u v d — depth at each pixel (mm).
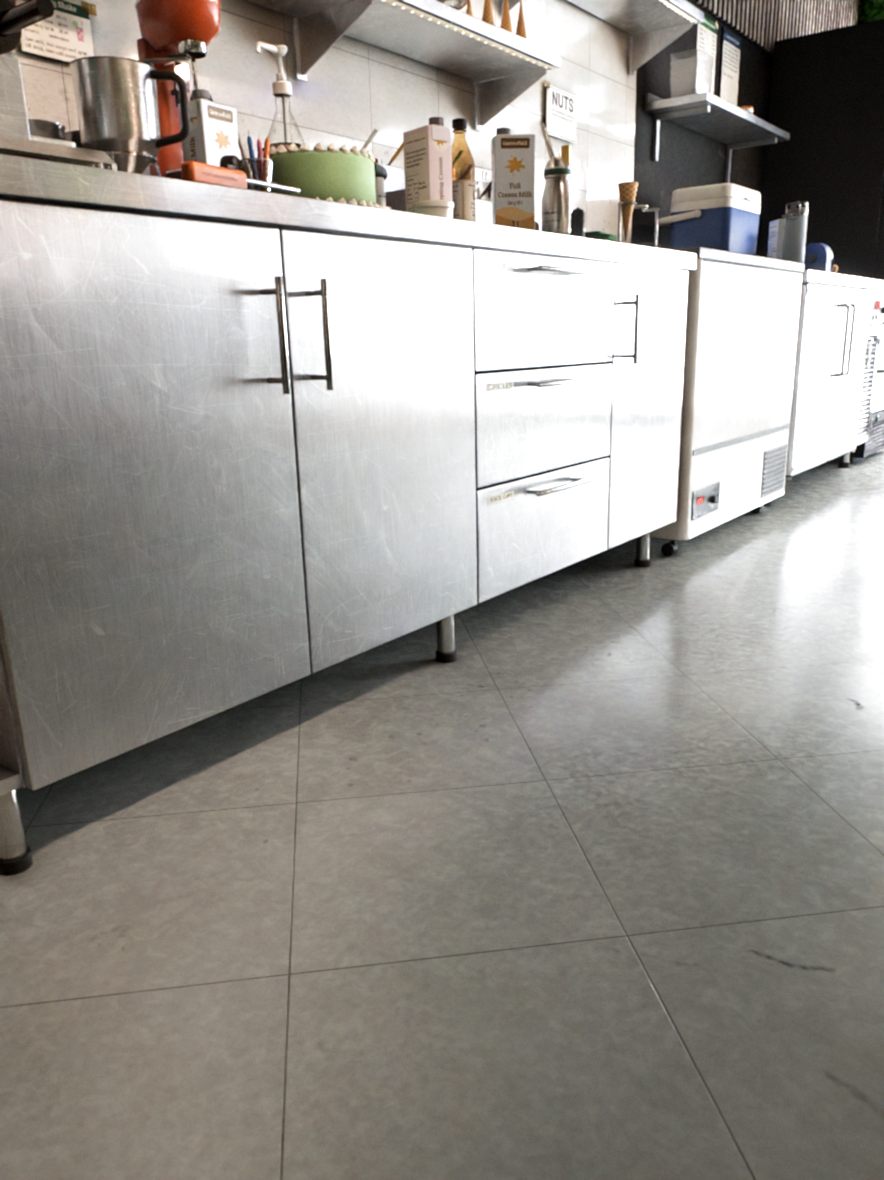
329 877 1207
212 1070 892
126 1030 946
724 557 2856
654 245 2443
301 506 1470
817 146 4445
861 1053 892
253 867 1234
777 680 1845
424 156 1812
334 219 1404
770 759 1507
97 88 1383
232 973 1028
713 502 2882
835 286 3615
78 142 1646
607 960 1034
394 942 1074
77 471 1146
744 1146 794
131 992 1002
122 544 1214
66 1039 936
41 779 1172
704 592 2479
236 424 1338
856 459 4899
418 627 1774
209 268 1258
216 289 1273
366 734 1641
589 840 1280
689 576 2645
